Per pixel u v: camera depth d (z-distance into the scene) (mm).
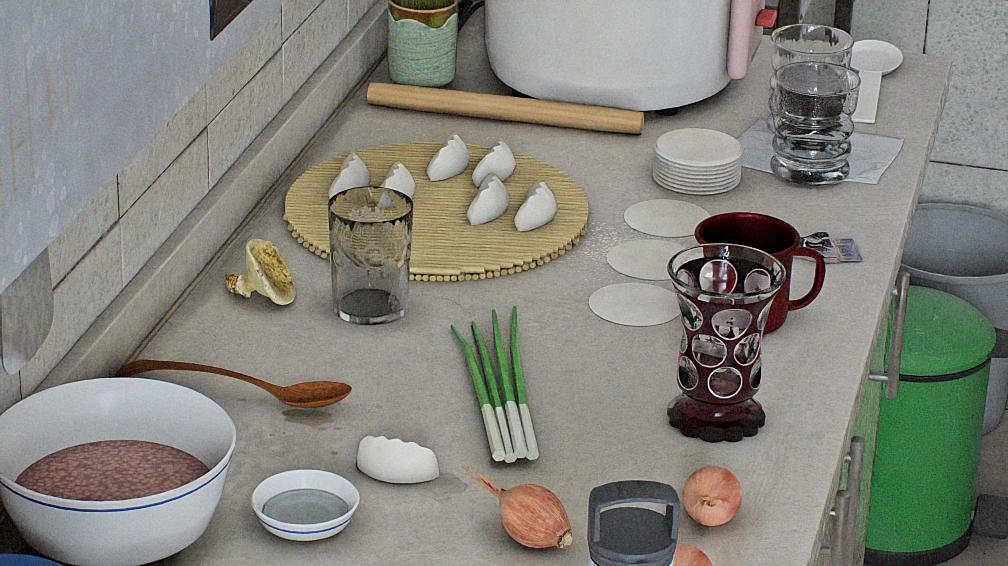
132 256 2139
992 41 3643
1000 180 3732
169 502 1791
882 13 3668
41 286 1852
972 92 3684
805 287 2270
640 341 2171
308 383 2065
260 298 2223
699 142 2464
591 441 2020
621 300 2233
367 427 2030
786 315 2200
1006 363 3604
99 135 749
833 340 2182
